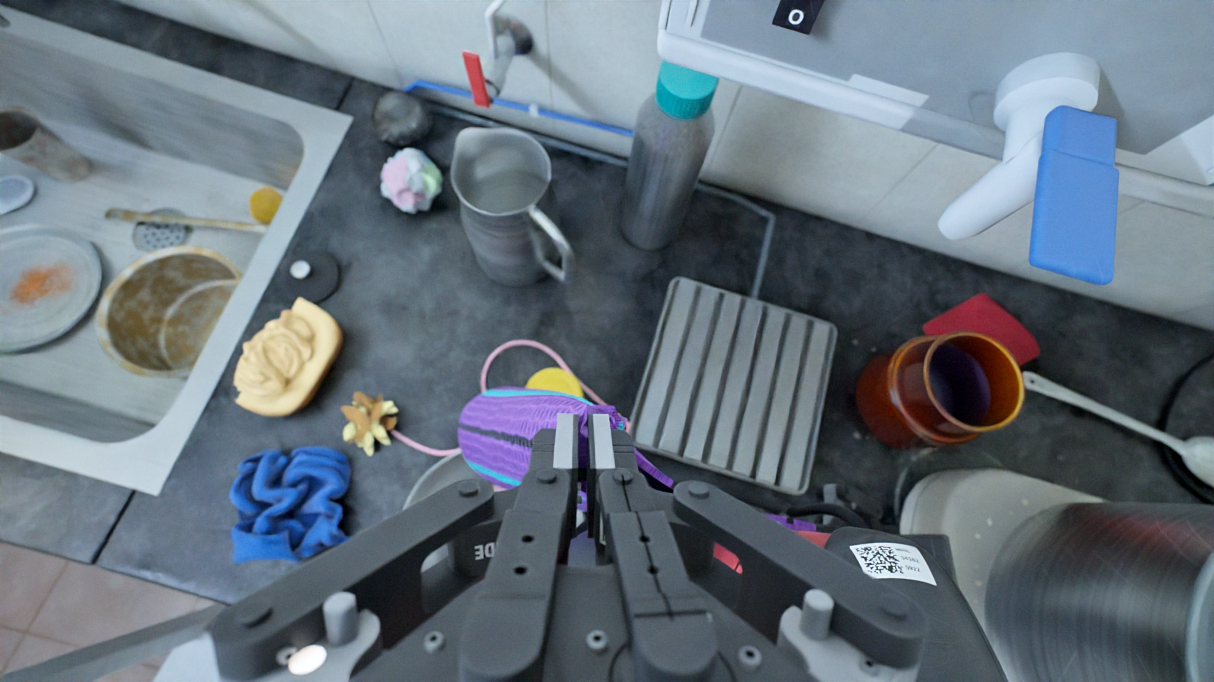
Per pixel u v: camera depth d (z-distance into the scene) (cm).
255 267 63.4
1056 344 67.9
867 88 25.1
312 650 9.6
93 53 69.2
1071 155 19.1
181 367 79.2
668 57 26.7
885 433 60.0
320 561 10.6
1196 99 21.6
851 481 61.7
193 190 86.7
